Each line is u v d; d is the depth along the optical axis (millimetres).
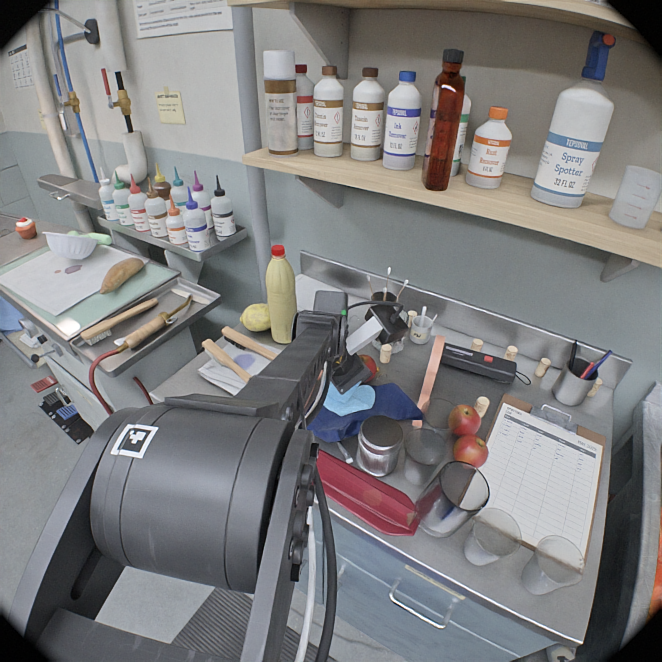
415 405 785
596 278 749
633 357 788
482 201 597
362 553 692
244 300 1479
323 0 560
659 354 750
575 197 575
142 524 120
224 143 1094
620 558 672
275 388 243
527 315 883
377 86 681
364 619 983
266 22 817
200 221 1034
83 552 122
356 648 1134
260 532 118
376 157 763
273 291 847
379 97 687
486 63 646
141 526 120
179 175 1281
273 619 103
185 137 1165
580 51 553
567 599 505
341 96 713
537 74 612
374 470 665
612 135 599
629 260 545
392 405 796
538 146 679
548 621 483
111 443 133
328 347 470
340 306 600
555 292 816
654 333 735
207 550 118
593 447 710
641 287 705
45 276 1107
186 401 160
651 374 782
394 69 740
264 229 1106
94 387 829
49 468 1605
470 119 719
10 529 1366
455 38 649
